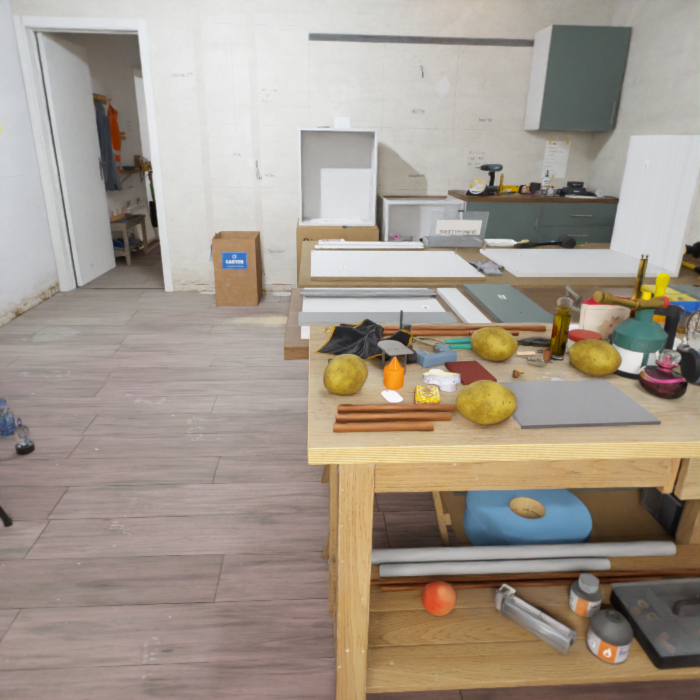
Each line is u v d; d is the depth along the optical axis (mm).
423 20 4271
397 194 4731
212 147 4508
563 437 859
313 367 1107
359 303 1788
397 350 1063
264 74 4340
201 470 2270
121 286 5043
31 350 3505
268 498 2100
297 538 1892
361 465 880
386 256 2619
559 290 2055
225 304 4496
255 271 4413
